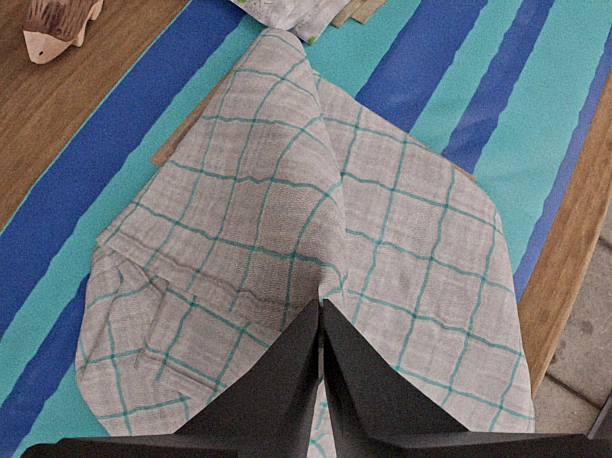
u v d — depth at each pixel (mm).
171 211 210
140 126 246
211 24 267
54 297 220
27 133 246
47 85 255
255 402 78
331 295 130
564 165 249
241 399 79
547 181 246
